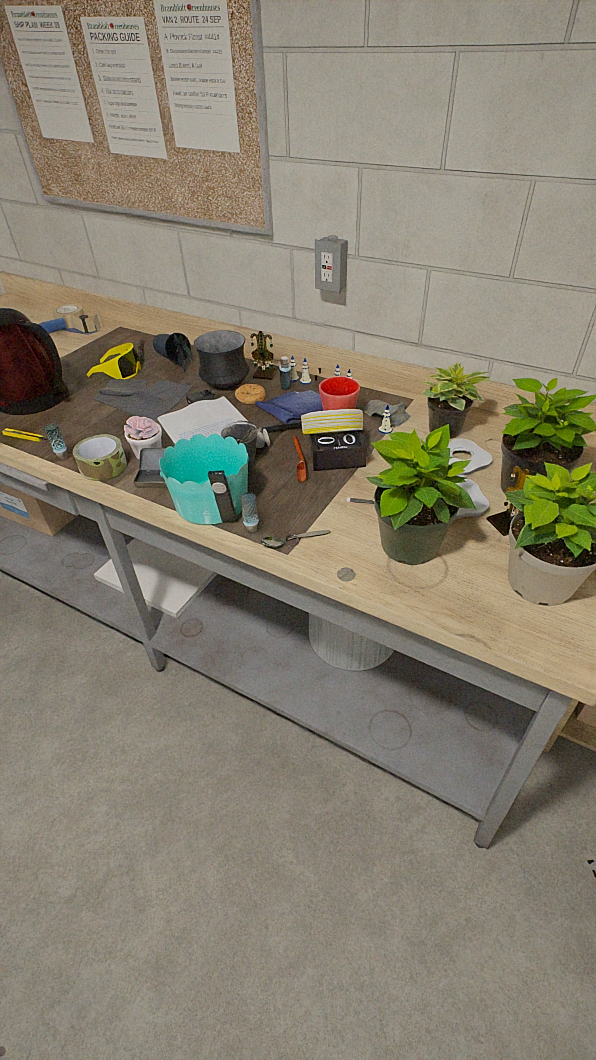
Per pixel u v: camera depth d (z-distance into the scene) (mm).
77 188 1798
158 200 1673
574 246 1236
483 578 1096
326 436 1373
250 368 1769
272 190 1497
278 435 1485
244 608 1926
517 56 1100
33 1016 1322
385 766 1525
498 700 1648
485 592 1070
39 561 2120
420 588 1081
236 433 1331
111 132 1613
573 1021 1292
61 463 1415
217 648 1807
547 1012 1303
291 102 1346
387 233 1415
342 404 1458
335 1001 1322
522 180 1211
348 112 1298
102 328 2022
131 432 1366
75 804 1659
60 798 1673
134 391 1636
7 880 1523
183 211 1653
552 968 1359
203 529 1222
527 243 1276
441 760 1522
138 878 1514
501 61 1115
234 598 1960
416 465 1025
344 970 1362
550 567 948
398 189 1341
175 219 1679
